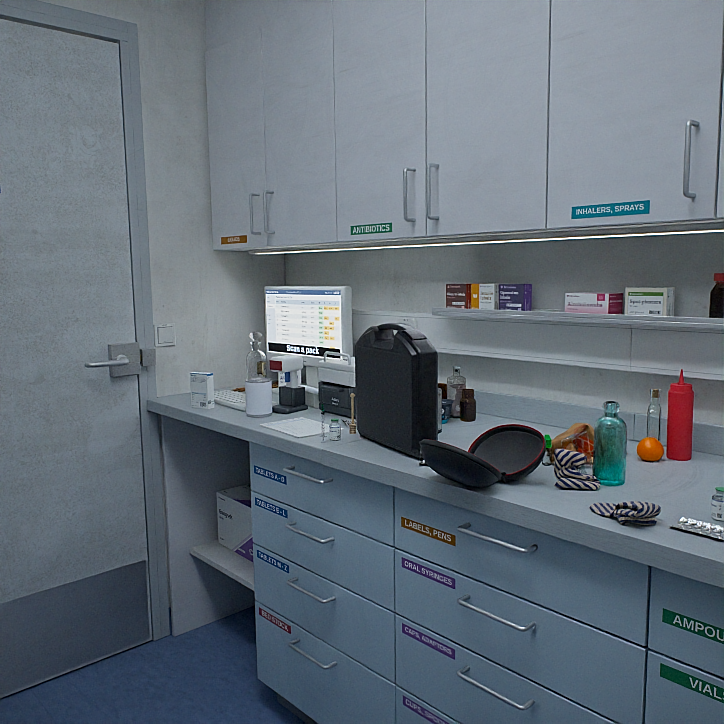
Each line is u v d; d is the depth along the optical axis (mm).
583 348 1812
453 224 1724
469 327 2085
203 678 2322
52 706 2184
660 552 1106
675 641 1134
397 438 1664
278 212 2255
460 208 1702
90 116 2248
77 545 2340
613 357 1752
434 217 1744
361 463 1626
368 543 1681
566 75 1460
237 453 2708
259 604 2081
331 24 1981
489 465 1327
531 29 1511
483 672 1448
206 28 2501
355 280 2519
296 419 2068
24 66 2105
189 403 2365
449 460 1347
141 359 2417
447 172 1722
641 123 1353
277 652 2033
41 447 2234
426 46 1740
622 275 1768
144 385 2451
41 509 2251
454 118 1689
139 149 2366
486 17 1593
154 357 2438
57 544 2295
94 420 2342
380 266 2416
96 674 2355
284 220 2236
